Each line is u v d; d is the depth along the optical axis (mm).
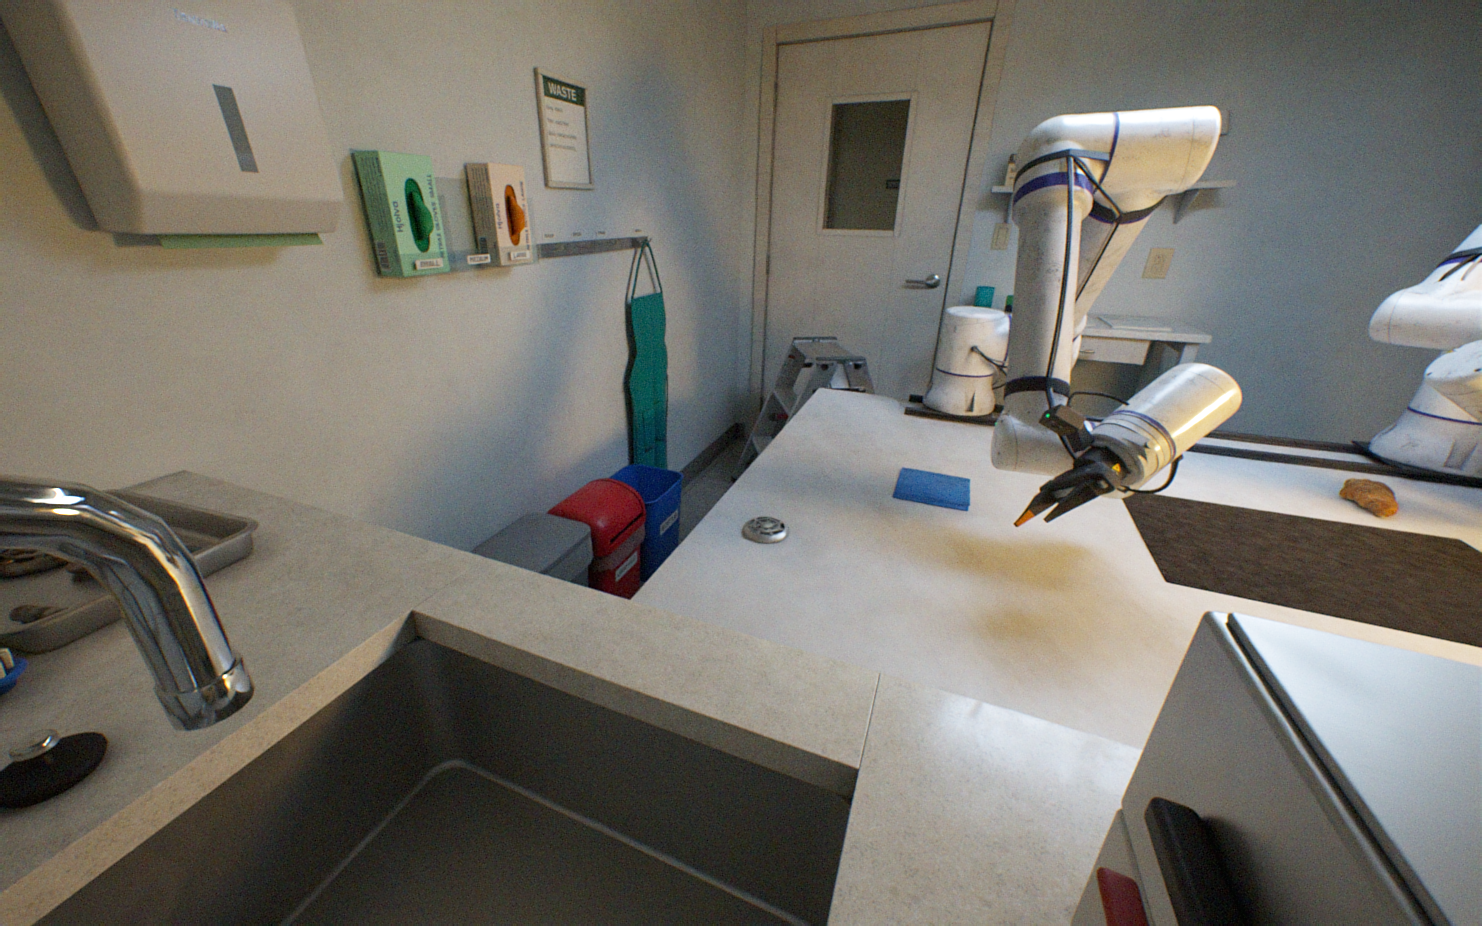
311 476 1160
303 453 1137
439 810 663
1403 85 2023
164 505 773
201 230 856
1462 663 218
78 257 820
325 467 1183
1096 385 2681
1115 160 1005
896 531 1084
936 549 1026
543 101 1553
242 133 854
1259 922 191
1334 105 2093
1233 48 2131
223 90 828
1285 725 195
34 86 758
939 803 427
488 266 1496
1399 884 152
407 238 1182
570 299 1836
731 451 3363
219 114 828
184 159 801
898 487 1247
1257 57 2118
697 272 2666
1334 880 165
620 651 573
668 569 965
